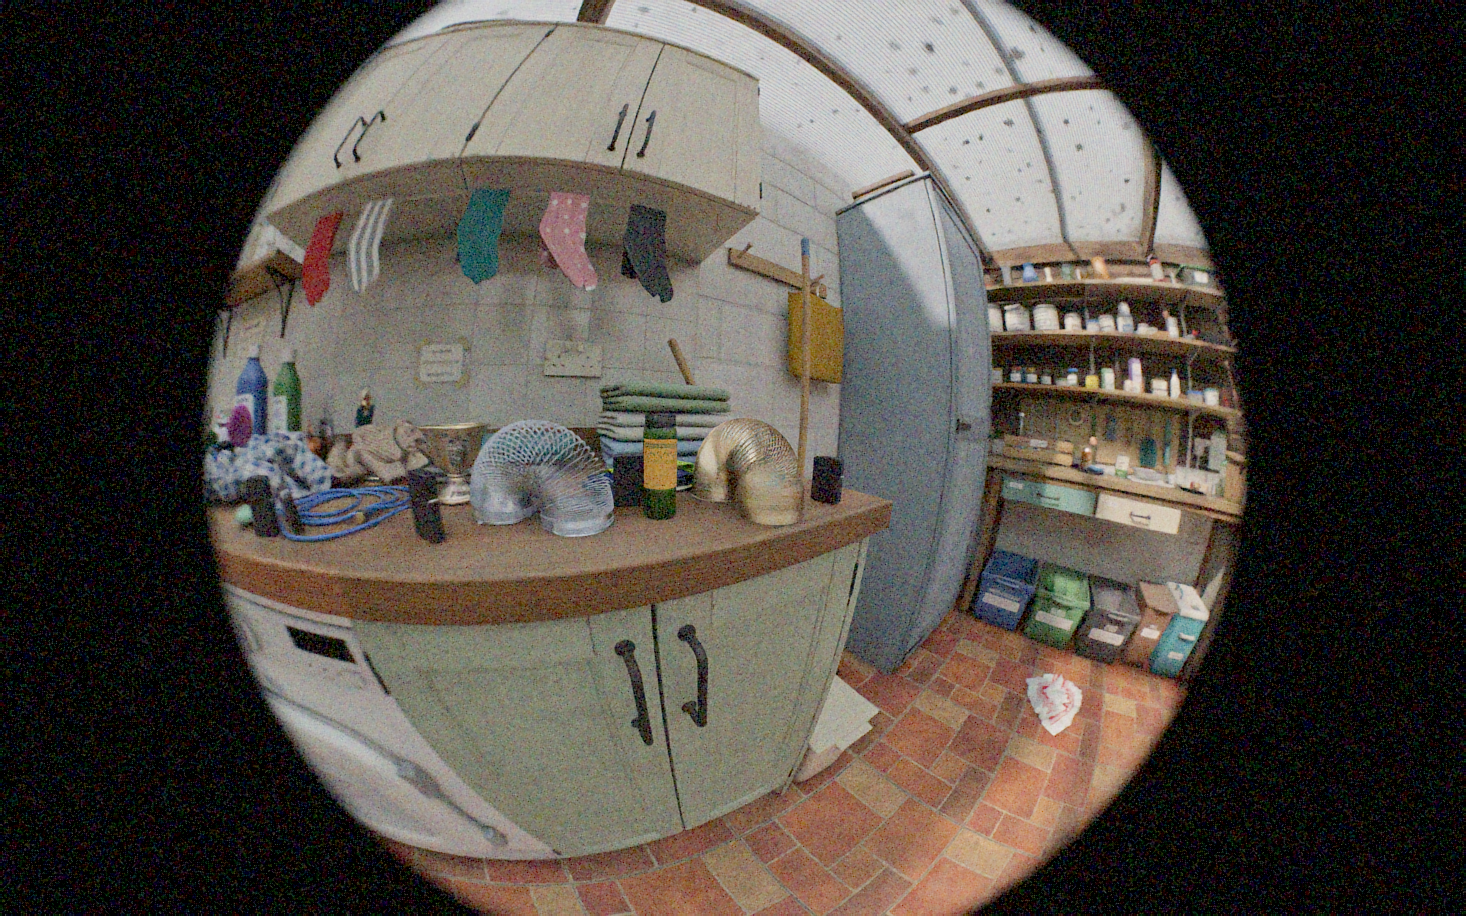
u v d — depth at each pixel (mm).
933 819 255
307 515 95
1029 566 1151
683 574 215
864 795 422
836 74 466
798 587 322
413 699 111
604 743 220
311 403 271
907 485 941
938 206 698
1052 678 522
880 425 1037
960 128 536
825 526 293
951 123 536
